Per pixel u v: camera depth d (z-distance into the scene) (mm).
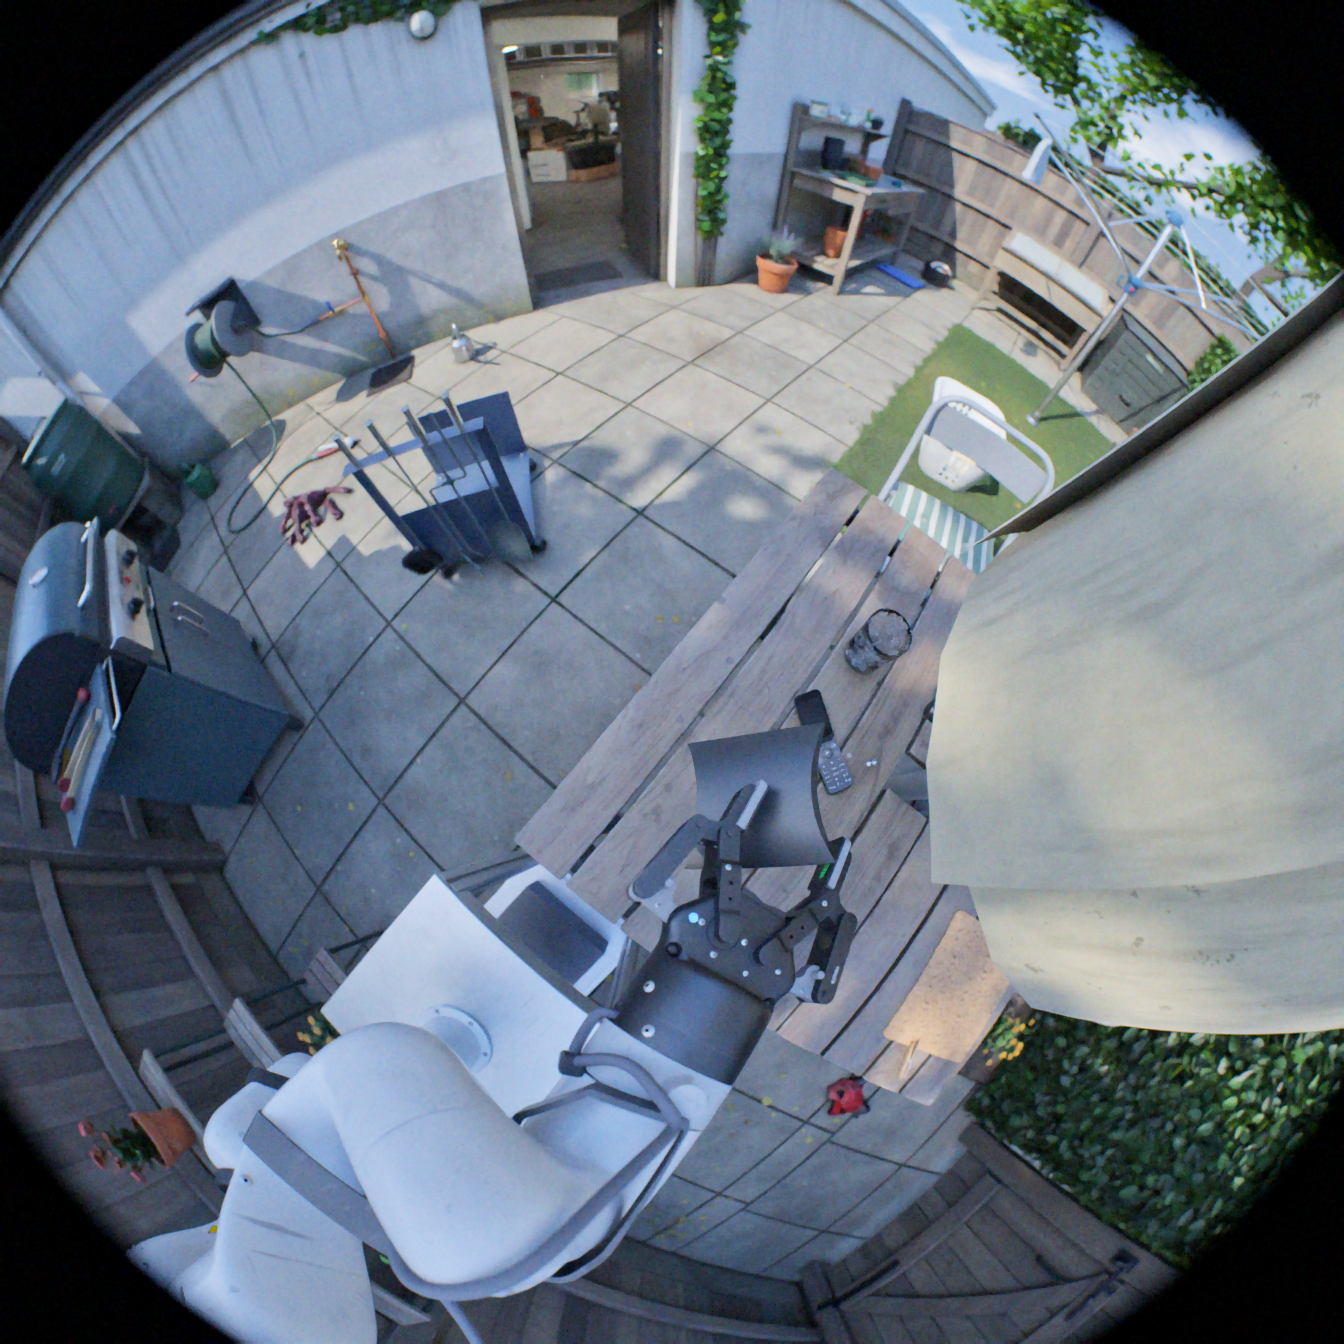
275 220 800
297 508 1525
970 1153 770
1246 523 61
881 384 1904
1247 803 57
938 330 2188
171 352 1009
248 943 999
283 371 1650
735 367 1883
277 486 1673
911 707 641
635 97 1067
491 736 1350
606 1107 132
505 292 1878
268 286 1116
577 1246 66
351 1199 58
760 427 1749
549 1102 123
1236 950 51
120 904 554
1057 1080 686
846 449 1730
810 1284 540
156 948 592
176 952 660
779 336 1996
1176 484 103
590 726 1366
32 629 279
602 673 1416
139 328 714
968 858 205
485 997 504
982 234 2043
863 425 1783
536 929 961
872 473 1694
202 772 937
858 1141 920
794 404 1808
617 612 1477
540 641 1444
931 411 885
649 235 1931
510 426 1468
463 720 1363
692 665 655
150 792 738
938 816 236
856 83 954
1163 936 92
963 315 2339
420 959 514
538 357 1906
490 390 1827
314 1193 53
